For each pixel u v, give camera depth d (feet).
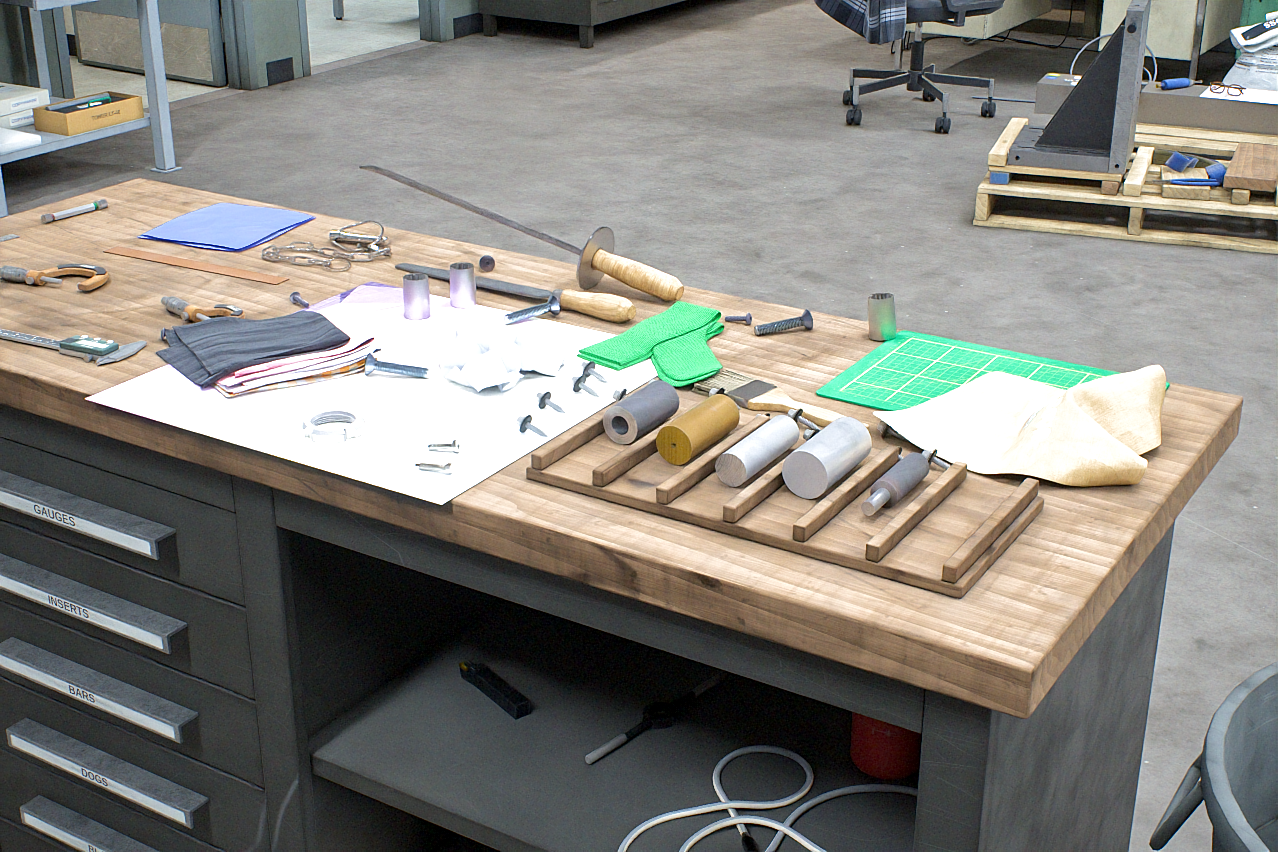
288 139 20.851
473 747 5.964
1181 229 17.327
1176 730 8.888
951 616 4.238
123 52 24.416
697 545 4.593
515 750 5.947
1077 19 28.773
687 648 4.720
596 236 6.474
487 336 5.634
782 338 6.087
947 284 15.686
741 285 15.654
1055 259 16.392
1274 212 16.465
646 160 19.914
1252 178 16.670
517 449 5.170
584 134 21.107
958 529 4.597
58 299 6.476
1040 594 4.343
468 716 6.146
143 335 6.109
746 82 23.997
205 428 5.317
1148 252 16.602
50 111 18.402
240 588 5.721
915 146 20.552
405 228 17.337
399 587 6.299
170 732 6.057
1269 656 9.578
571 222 17.542
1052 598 4.323
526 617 6.810
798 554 4.545
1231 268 16.135
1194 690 9.247
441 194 6.815
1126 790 5.958
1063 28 27.980
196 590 5.878
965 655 4.090
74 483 6.026
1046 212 17.900
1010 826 4.660
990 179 17.414
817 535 4.563
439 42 26.788
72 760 6.475
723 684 6.347
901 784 5.762
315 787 6.116
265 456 5.225
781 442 4.970
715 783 5.729
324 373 5.699
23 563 6.359
